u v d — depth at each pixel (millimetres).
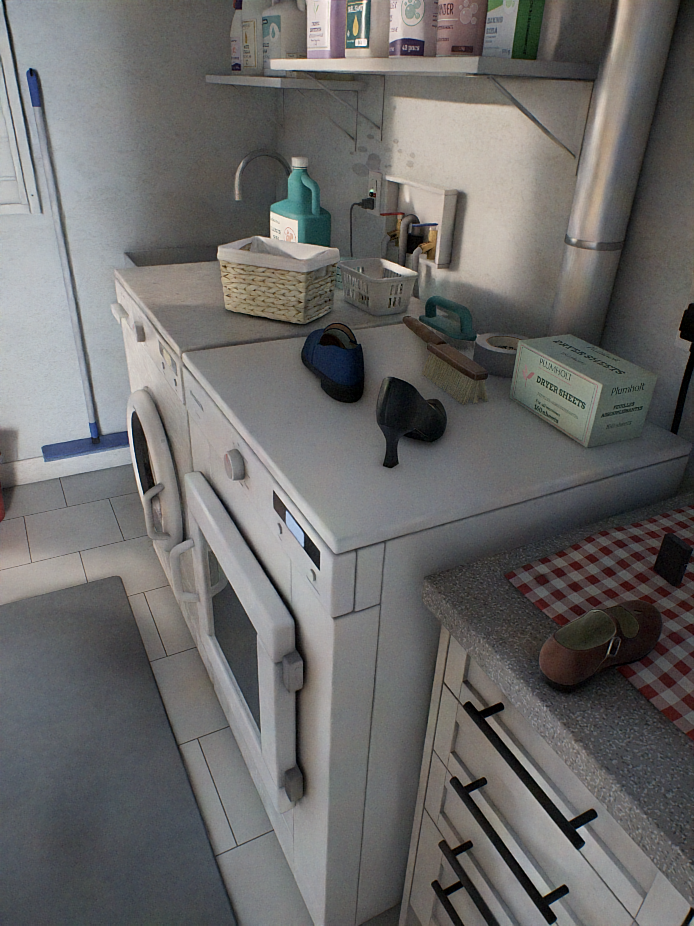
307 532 861
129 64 2181
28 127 2135
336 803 1056
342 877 1178
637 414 1029
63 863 1390
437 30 1207
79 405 2628
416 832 1120
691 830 558
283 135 2419
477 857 959
